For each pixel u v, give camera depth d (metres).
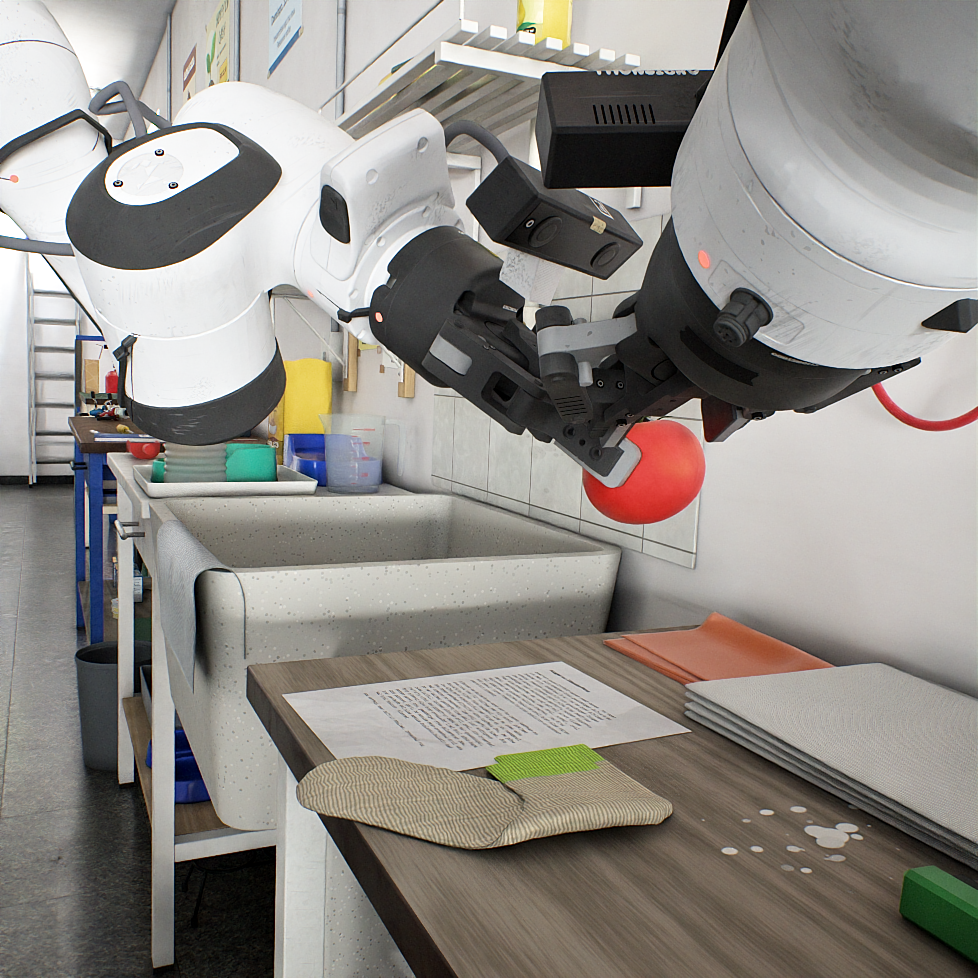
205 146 0.498
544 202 0.423
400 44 1.932
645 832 0.534
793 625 0.940
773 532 0.964
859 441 0.861
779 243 0.203
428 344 0.480
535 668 0.824
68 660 3.478
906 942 0.438
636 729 0.689
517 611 1.124
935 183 0.170
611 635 0.943
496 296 0.493
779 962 0.419
